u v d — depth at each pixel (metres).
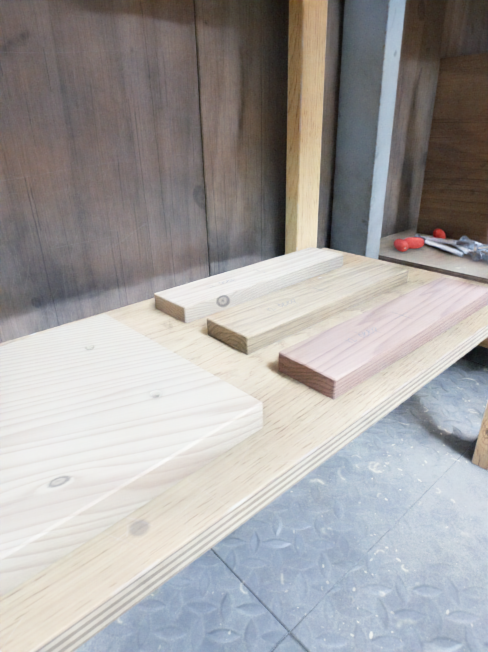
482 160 0.811
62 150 0.468
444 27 0.878
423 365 0.371
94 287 0.541
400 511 0.502
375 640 0.376
